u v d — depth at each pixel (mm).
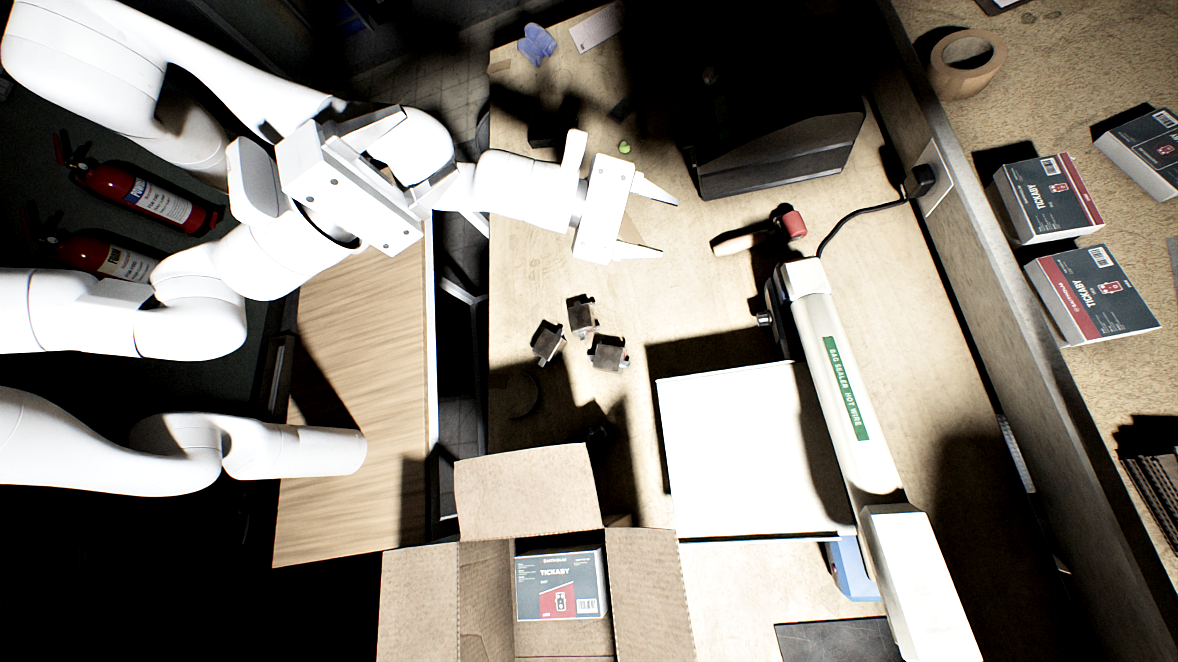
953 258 584
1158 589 388
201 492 1343
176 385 1842
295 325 2312
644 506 647
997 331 523
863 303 637
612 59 955
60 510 1275
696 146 681
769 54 657
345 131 324
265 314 2274
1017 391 508
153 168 1902
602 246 464
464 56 2566
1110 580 425
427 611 546
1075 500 451
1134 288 555
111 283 355
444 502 1712
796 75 649
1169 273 597
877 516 397
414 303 893
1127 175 648
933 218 614
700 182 710
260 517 1496
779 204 726
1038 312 480
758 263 706
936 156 578
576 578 585
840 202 694
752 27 834
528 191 429
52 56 346
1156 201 627
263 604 1835
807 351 516
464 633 542
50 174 1585
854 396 464
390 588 561
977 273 540
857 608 532
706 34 865
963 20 806
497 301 851
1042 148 696
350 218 362
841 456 451
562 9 2411
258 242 353
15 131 1519
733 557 590
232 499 1422
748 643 556
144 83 395
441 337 1972
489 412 781
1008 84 744
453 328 1965
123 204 1703
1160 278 599
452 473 1740
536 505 546
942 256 609
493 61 1085
